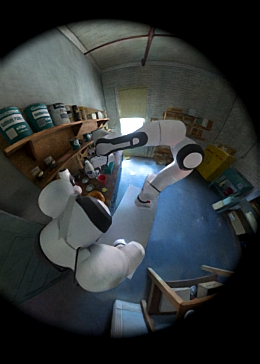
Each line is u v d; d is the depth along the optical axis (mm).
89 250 94
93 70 629
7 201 237
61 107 356
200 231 577
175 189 1383
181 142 166
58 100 437
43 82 215
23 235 255
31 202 421
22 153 303
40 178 392
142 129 199
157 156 2237
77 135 843
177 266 404
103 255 86
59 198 133
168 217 1017
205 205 821
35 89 204
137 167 2237
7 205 234
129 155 2867
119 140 242
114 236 510
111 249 114
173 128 146
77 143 674
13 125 143
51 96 353
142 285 378
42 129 307
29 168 372
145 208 628
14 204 284
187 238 626
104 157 497
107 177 869
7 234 158
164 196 1347
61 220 102
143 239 443
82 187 817
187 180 1451
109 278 55
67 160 543
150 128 188
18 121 157
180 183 1456
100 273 58
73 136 777
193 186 1261
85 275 55
